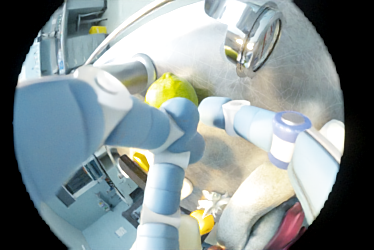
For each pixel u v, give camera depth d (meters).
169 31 0.120
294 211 0.056
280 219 0.064
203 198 0.232
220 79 0.116
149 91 0.112
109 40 0.127
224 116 0.065
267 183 0.066
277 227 0.059
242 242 0.065
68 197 1.555
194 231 0.085
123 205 2.695
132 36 0.156
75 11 0.825
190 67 0.129
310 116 0.068
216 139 0.151
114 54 0.203
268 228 0.063
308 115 0.070
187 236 0.082
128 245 1.610
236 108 0.057
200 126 0.157
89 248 1.169
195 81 0.134
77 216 1.647
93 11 1.131
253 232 0.072
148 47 0.149
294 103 0.077
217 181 0.183
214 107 0.070
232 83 0.110
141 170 0.266
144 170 0.270
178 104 0.054
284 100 0.083
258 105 0.103
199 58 0.118
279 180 0.058
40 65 0.889
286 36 0.056
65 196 1.494
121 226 2.079
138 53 0.159
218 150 0.156
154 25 0.126
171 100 0.057
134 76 0.145
